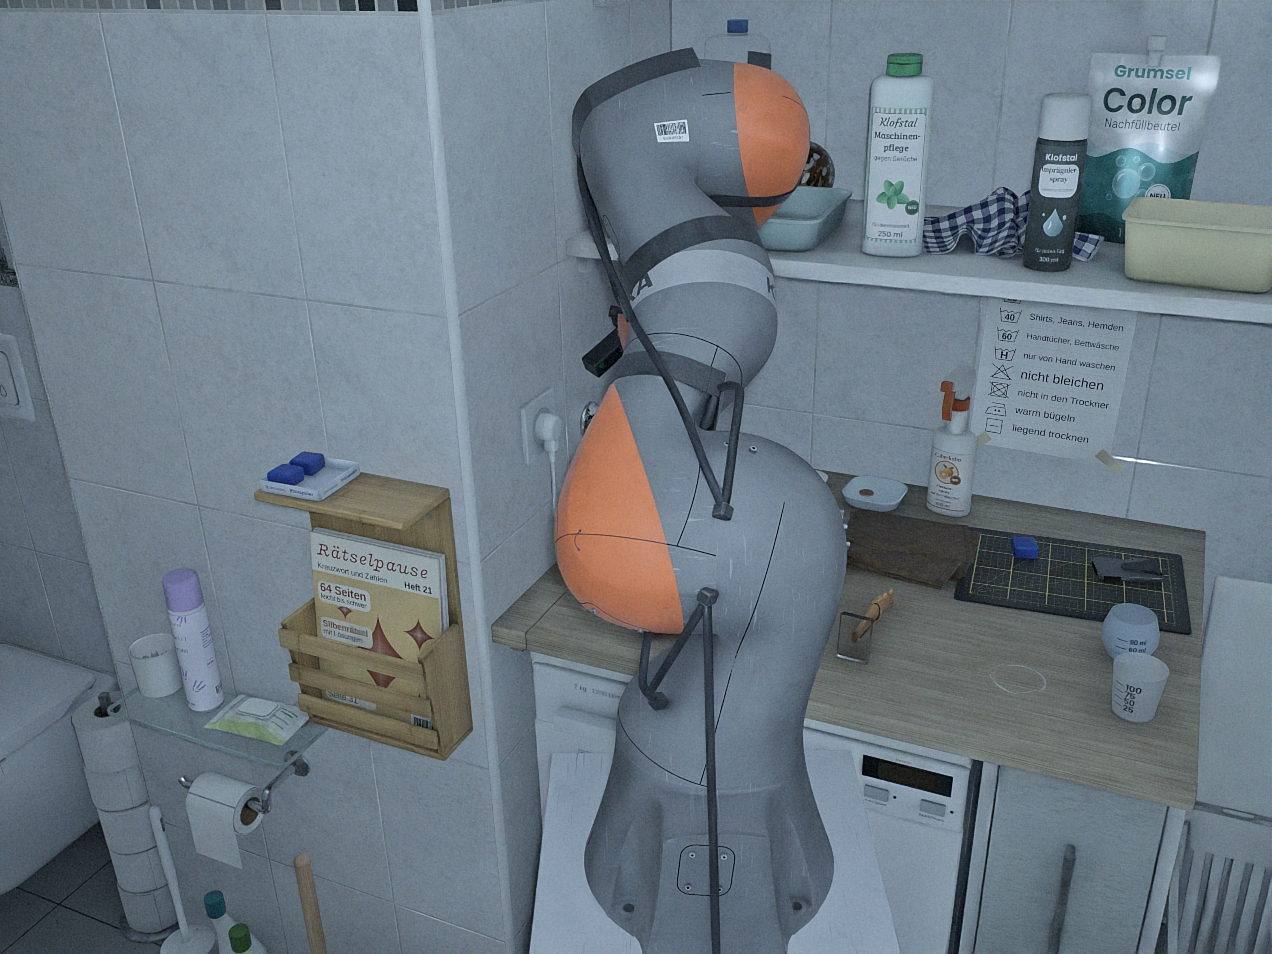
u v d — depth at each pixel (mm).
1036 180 1384
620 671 1519
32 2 1457
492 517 1545
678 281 1022
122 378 1661
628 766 1050
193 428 1642
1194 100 1448
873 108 1426
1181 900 2056
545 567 1713
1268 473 1714
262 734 1684
